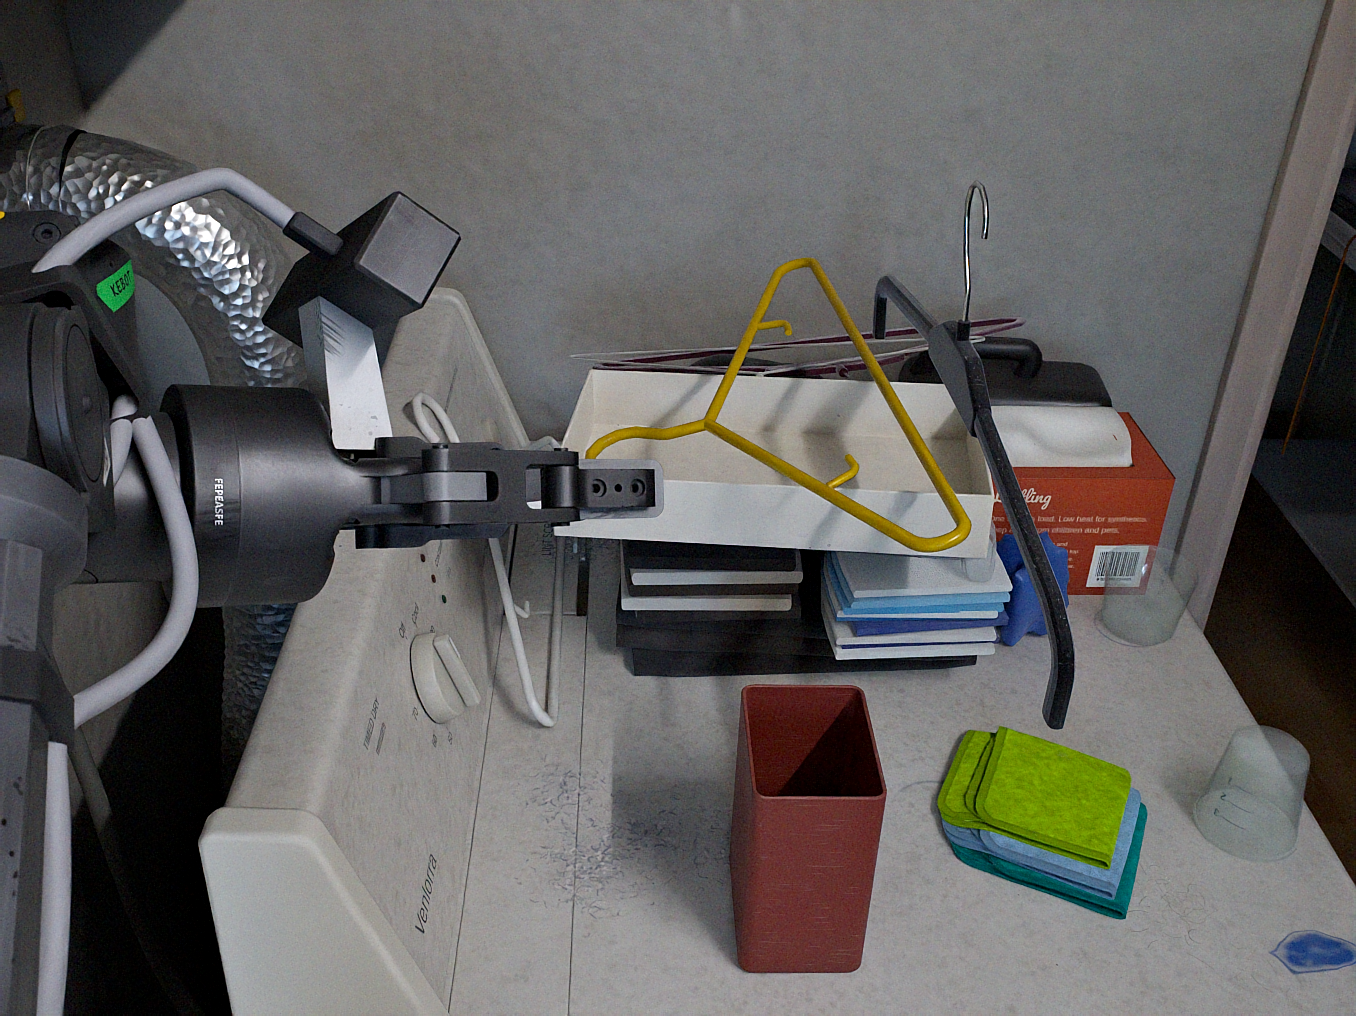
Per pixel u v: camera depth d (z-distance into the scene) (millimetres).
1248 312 1412
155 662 367
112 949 1378
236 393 447
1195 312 1427
